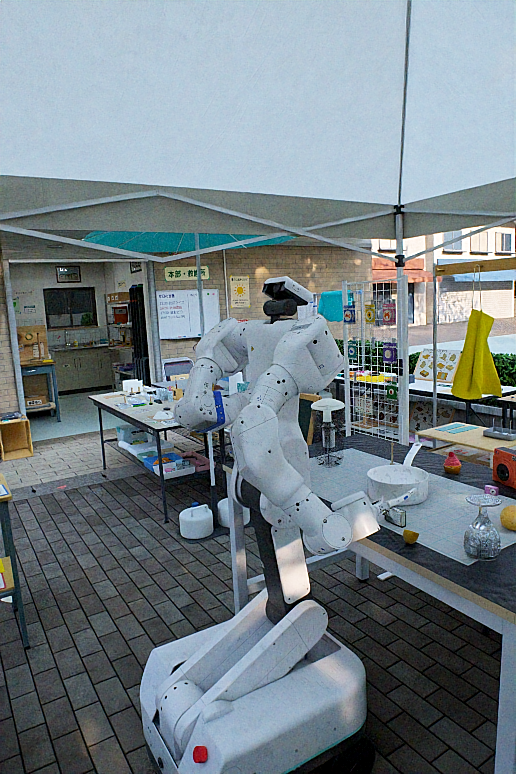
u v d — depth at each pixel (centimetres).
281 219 259.6
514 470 175.3
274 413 112.1
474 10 161.4
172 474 364.2
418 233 291.7
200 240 370.8
